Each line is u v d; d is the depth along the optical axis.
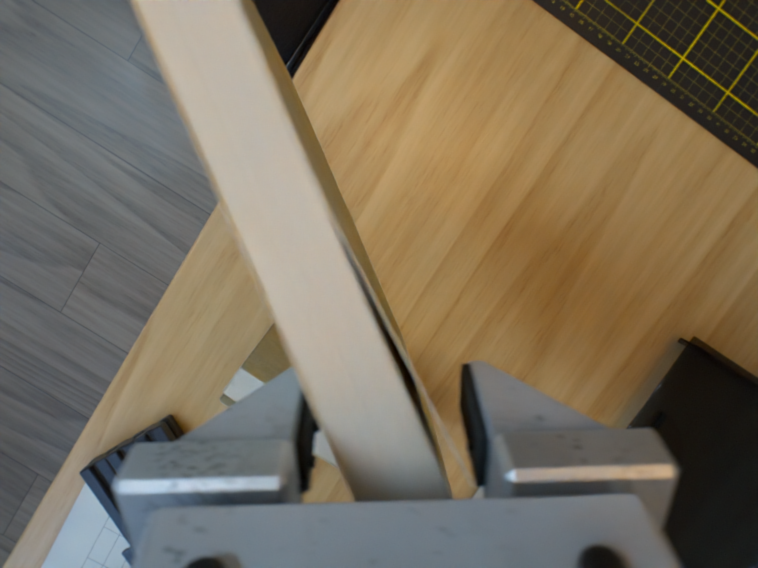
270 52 0.164
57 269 1.287
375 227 0.533
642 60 0.510
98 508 0.571
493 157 0.525
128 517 0.103
